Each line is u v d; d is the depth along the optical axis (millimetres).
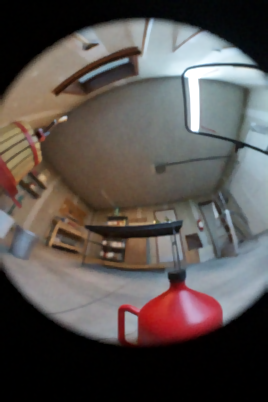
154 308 65
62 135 1651
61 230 2196
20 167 209
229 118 1315
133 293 350
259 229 1026
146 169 2562
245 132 1246
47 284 148
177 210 3432
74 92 644
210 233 2372
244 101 850
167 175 2726
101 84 790
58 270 395
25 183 1199
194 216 3035
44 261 413
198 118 1490
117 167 2497
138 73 712
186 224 2913
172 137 1876
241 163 1684
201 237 2403
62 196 2600
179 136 1846
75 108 1224
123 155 2226
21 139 179
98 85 793
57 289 158
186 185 3066
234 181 2103
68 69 245
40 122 774
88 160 2280
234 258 566
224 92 922
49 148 1829
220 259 819
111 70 647
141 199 3655
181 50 257
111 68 610
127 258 2221
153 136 1876
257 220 1150
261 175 1072
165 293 94
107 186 3077
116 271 987
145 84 1090
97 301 196
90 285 360
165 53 329
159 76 898
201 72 628
